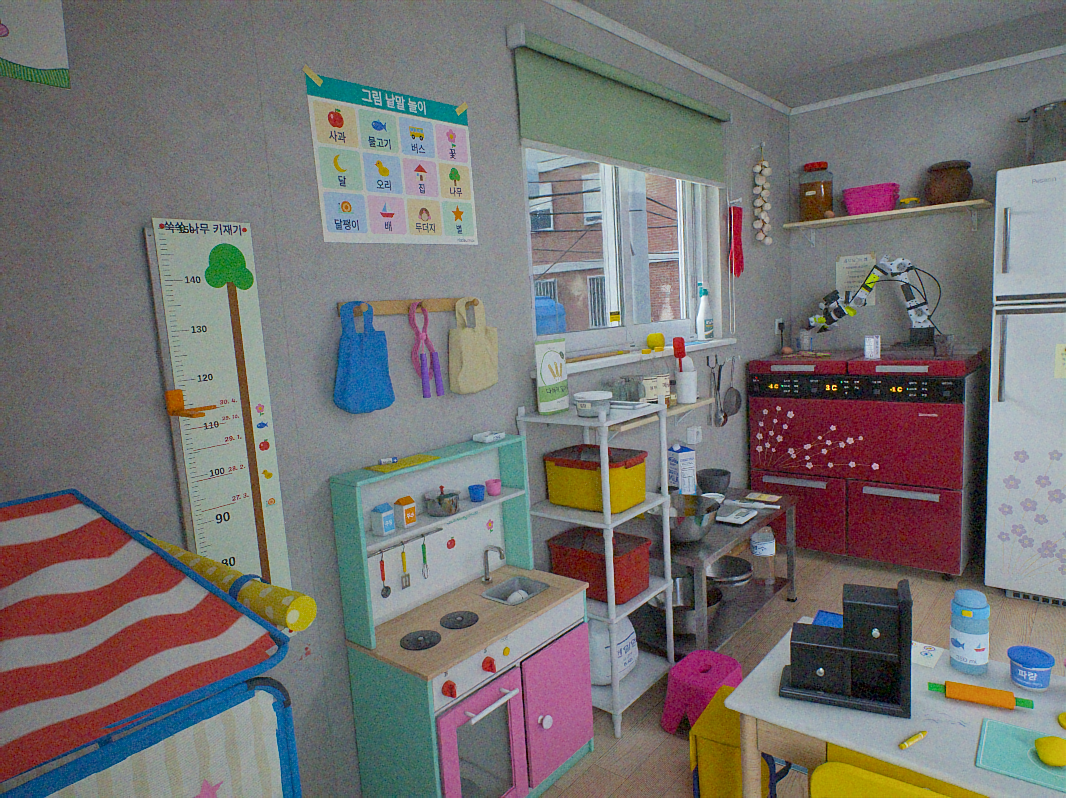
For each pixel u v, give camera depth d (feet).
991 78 10.611
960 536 9.667
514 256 7.080
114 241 4.270
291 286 5.193
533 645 5.926
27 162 3.916
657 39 8.808
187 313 4.608
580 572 7.220
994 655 7.967
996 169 10.734
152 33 4.386
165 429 4.546
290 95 5.122
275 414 5.137
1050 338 8.635
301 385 5.291
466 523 6.599
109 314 4.266
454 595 6.369
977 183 10.916
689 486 9.300
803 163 12.538
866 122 11.791
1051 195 8.428
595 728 7.063
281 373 5.160
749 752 4.573
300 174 5.211
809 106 12.277
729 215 10.731
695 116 9.810
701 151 9.955
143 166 4.378
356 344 5.465
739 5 7.931
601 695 7.122
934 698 4.439
